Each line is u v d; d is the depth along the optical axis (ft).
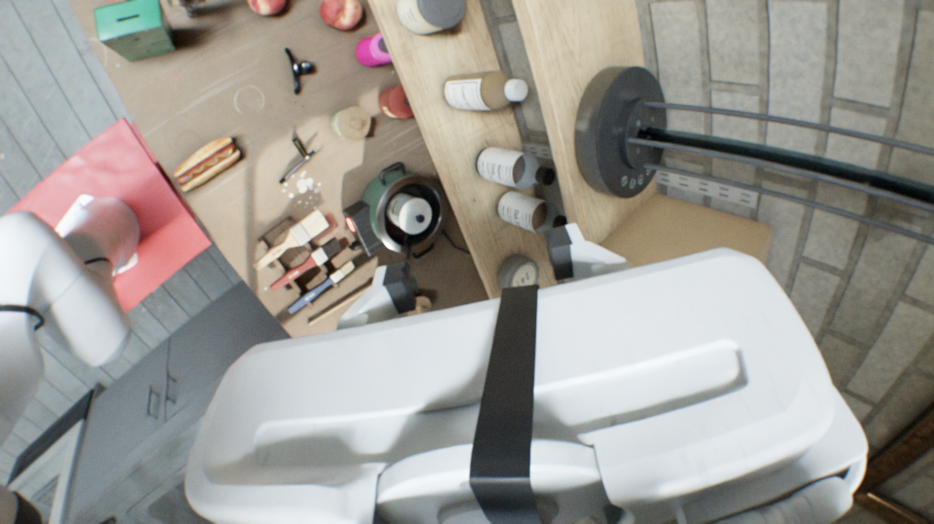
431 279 3.931
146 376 3.781
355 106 2.842
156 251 2.187
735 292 0.331
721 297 0.332
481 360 0.349
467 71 2.032
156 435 2.890
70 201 1.689
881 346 1.204
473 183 2.338
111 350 1.250
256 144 2.471
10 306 0.798
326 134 2.781
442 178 2.225
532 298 0.388
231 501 0.243
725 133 1.391
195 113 2.118
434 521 0.293
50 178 1.557
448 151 2.148
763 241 1.341
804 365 0.250
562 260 0.516
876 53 0.743
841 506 0.188
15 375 0.748
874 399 1.330
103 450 2.905
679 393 0.280
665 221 1.629
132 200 1.980
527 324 0.350
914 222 0.889
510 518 0.242
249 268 2.736
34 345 0.856
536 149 2.400
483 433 0.246
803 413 0.223
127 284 2.098
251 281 2.777
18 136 2.665
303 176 2.783
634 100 1.275
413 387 0.342
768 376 0.256
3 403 0.679
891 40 0.683
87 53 2.936
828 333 1.439
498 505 0.232
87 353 1.160
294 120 2.586
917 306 0.991
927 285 0.925
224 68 2.132
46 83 2.715
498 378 0.293
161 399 3.320
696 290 0.347
